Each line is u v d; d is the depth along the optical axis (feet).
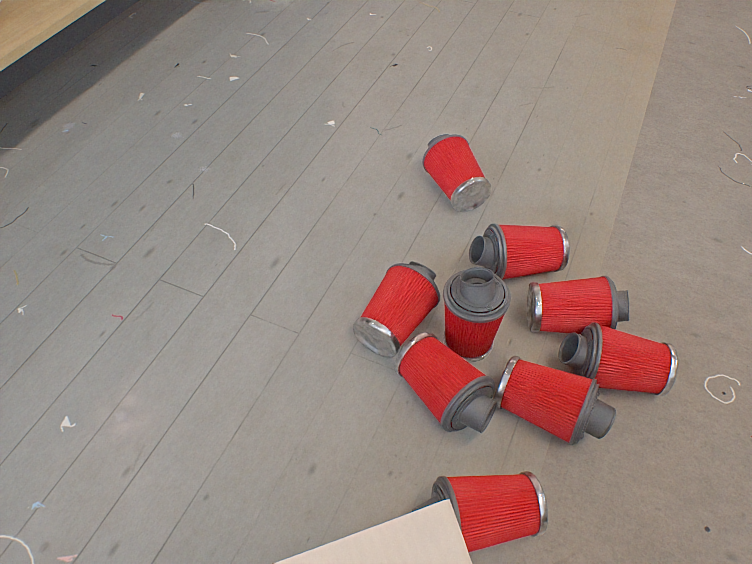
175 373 2.940
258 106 4.277
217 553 2.429
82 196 3.696
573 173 3.877
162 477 2.620
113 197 3.693
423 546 1.276
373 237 3.510
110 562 2.399
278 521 2.512
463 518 2.262
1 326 3.095
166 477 2.620
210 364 2.974
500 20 5.065
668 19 5.134
